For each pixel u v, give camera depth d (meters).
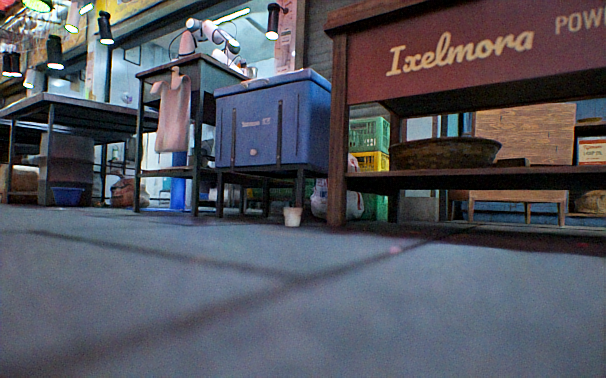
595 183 1.102
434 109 1.661
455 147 1.162
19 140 4.212
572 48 0.864
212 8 4.095
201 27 2.513
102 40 3.438
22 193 2.735
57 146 2.852
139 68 5.549
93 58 4.967
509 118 2.133
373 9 1.121
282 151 1.379
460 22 1.012
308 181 2.665
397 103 1.590
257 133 1.454
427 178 1.146
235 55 2.428
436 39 1.048
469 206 2.206
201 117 1.647
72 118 3.101
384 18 1.131
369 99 1.160
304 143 1.326
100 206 2.893
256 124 1.457
